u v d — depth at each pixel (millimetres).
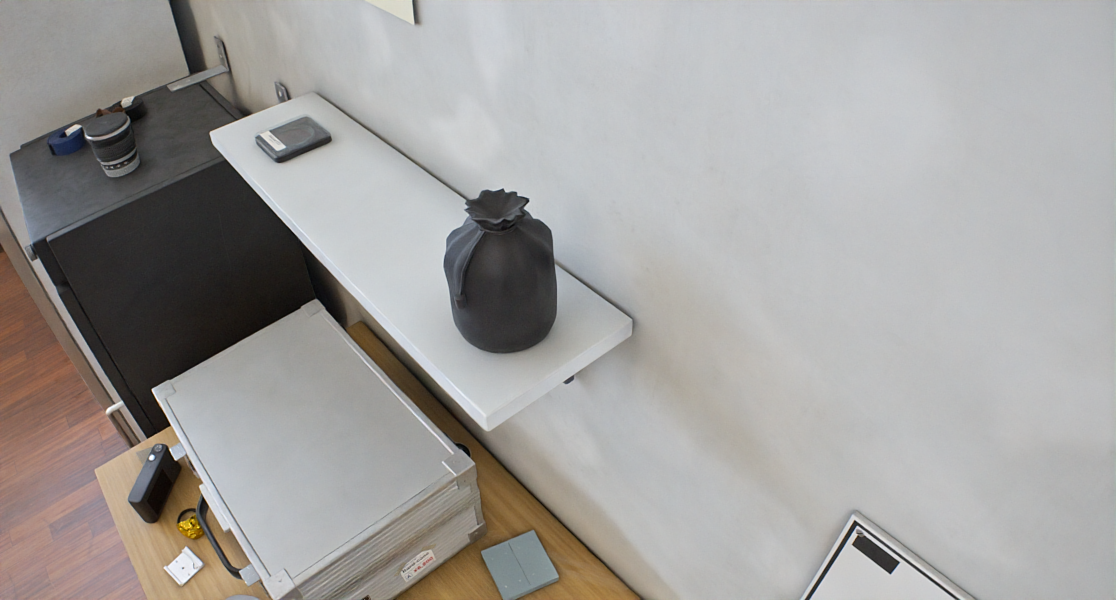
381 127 833
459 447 1054
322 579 745
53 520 1780
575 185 588
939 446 414
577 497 898
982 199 323
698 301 536
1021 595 405
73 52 1171
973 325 359
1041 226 304
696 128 455
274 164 798
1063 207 291
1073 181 282
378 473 830
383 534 784
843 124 368
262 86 1141
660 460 692
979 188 322
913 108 331
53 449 1969
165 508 970
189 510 965
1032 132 288
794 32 364
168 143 1049
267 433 870
